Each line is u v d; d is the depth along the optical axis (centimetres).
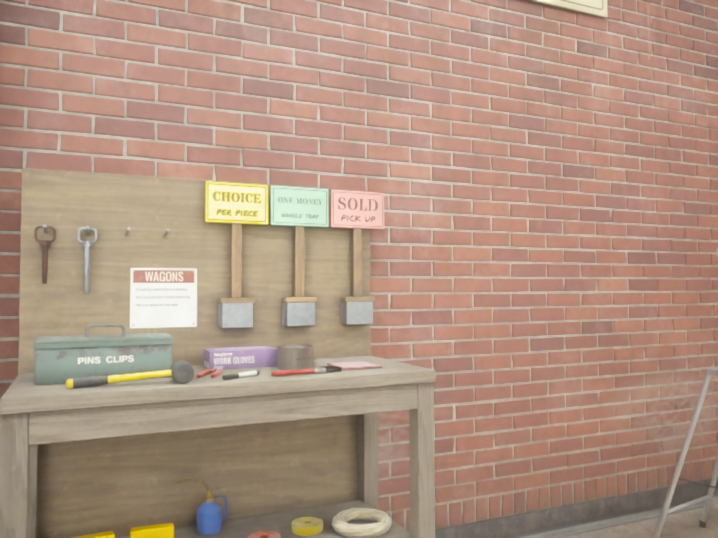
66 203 200.6
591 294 300.1
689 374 325.7
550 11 296.1
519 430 279.9
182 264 214.8
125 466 204.9
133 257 208.3
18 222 201.5
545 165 291.6
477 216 275.3
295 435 229.1
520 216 284.3
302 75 243.5
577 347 295.4
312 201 231.5
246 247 224.2
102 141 212.8
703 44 339.5
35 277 196.2
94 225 203.8
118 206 207.0
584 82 303.9
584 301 298.1
